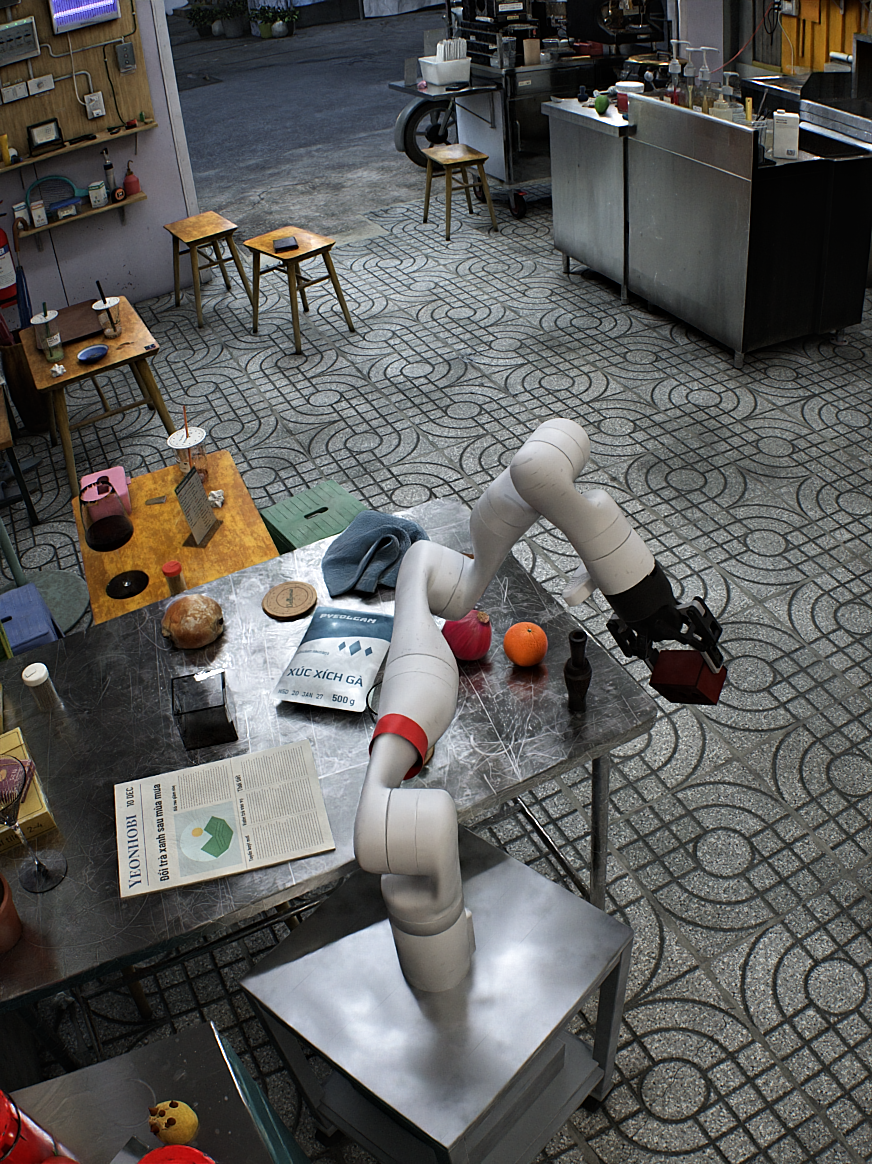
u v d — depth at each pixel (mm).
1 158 3975
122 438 3633
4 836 1232
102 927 1150
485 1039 1111
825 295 3576
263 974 1200
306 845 1232
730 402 3488
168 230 4314
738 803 2122
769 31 5146
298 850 1227
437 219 5316
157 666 1523
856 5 4420
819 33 4792
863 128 4080
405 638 1195
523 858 2064
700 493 3054
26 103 3881
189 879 1199
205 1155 751
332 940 1236
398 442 3422
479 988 1167
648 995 1782
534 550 2889
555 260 4685
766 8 5063
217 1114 896
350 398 3705
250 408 3715
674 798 2152
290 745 1369
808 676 2404
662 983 1799
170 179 4462
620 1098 1619
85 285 4564
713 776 2189
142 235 4561
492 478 3200
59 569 3007
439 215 5371
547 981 1167
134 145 4274
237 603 1630
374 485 3222
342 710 1422
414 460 3322
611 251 4089
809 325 3665
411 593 1256
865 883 1916
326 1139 1546
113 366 3016
